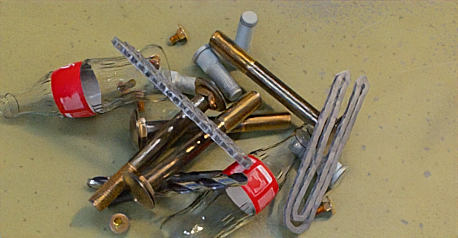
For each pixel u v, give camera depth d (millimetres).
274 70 545
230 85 517
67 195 497
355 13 569
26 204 494
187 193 500
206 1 571
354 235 490
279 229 490
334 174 485
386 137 523
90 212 492
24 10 563
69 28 556
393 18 568
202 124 429
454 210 499
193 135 473
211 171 495
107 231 487
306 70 545
